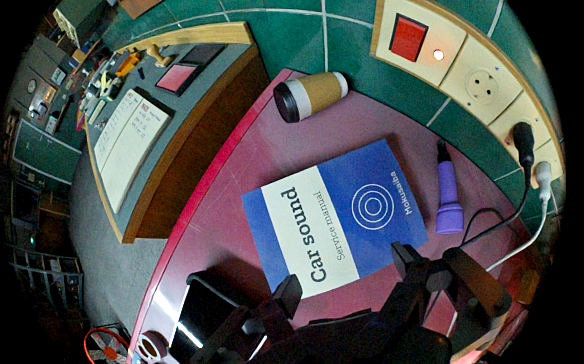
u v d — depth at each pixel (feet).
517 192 0.346
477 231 0.507
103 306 3.662
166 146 0.806
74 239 5.338
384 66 0.618
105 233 4.493
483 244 0.467
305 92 0.718
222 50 0.949
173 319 0.721
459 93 0.358
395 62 0.476
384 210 0.613
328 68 0.849
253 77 1.112
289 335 0.178
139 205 0.784
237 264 0.758
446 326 0.394
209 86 0.856
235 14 0.744
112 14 0.865
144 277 3.634
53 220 5.108
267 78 1.244
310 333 0.188
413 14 0.260
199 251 0.813
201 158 1.097
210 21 0.866
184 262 0.812
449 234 0.567
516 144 0.194
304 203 0.690
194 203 0.894
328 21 0.562
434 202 0.633
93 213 5.051
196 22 0.912
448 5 0.165
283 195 0.717
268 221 0.700
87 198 5.541
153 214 0.911
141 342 0.613
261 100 0.989
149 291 0.801
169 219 1.060
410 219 0.575
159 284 0.803
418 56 0.383
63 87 3.981
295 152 0.852
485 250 0.450
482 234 0.316
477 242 0.489
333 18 0.534
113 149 0.920
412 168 0.704
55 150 5.034
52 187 5.261
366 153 0.690
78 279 3.965
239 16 0.752
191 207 0.891
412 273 0.207
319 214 0.666
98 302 3.775
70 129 5.881
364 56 0.639
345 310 0.599
